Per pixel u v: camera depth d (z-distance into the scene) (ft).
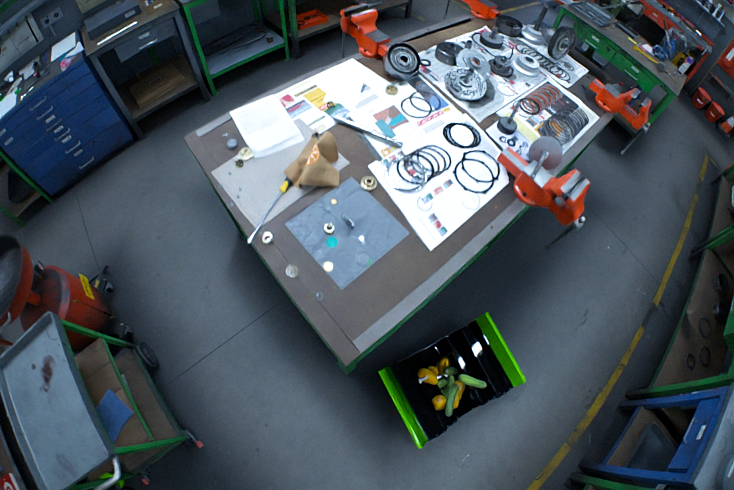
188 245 6.319
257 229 3.525
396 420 5.236
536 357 5.856
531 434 5.200
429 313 6.122
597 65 10.529
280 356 5.564
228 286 6.032
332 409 5.243
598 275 6.739
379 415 5.256
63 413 2.647
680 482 2.594
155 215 6.550
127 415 3.519
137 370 4.661
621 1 8.019
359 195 3.835
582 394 5.550
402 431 5.157
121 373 4.593
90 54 4.897
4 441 3.336
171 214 6.592
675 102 10.873
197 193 6.868
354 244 3.560
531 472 4.878
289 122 4.257
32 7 3.680
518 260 6.748
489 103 4.779
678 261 7.124
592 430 5.224
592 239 7.153
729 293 6.004
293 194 3.770
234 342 5.588
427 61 5.108
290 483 4.618
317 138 4.100
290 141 4.113
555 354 5.897
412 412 4.843
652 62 6.946
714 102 10.498
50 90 4.663
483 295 6.352
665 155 9.001
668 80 6.640
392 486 4.724
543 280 6.586
